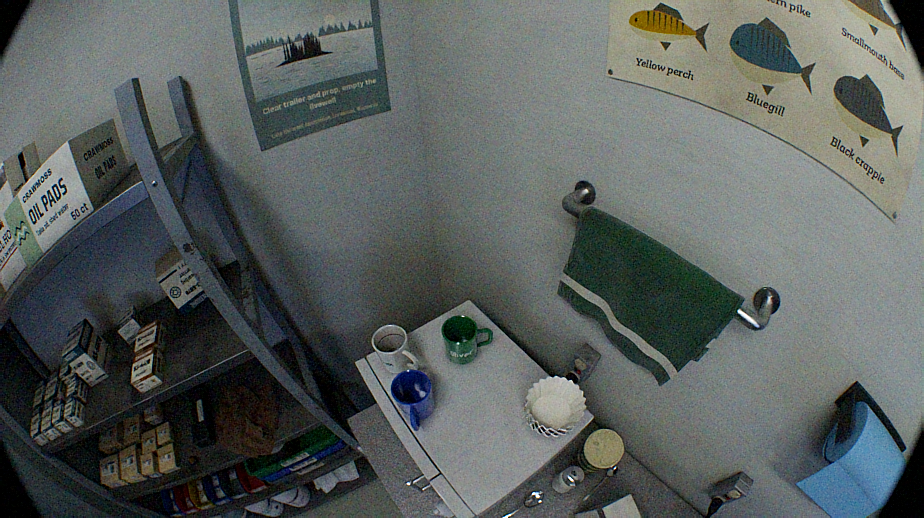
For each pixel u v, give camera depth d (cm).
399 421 59.1
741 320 28.4
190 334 54.4
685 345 36.7
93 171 23.5
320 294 104.0
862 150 10.5
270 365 57.8
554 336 82.1
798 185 21.4
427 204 113.5
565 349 79.9
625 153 44.0
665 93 33.5
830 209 17.7
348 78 73.3
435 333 77.5
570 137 52.0
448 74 72.4
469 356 68.1
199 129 55.2
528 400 53.0
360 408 153.9
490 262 95.4
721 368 39.5
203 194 63.6
